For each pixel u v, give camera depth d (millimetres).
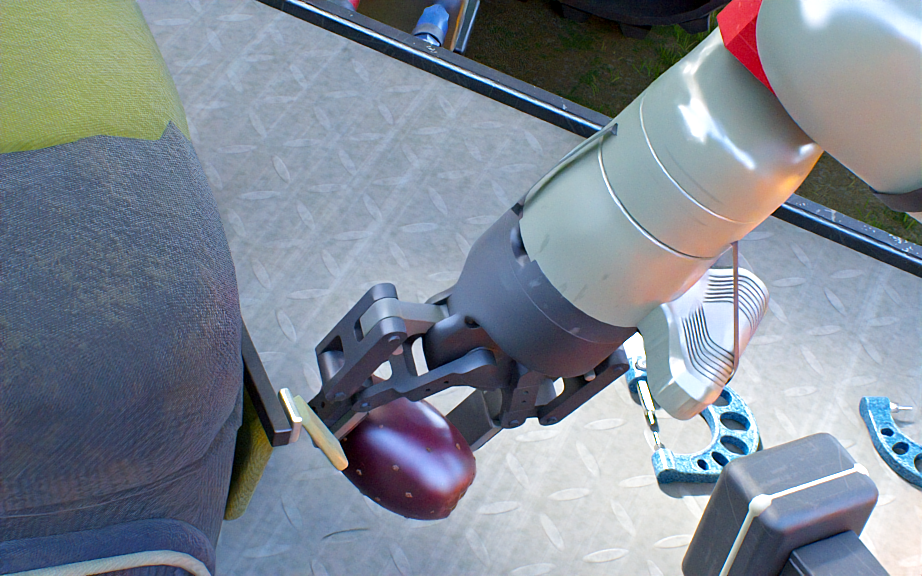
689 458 1191
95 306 811
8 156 849
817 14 722
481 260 875
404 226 1306
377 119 1381
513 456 1177
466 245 1305
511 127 1407
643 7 3275
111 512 835
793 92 743
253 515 1103
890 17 717
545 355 869
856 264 1378
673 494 1182
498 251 866
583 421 1210
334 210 1302
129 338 809
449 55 1432
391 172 1343
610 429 1210
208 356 829
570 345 863
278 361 1192
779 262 1361
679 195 802
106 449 808
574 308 847
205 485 867
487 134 1396
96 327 804
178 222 857
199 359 824
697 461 1196
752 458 1084
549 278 845
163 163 881
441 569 1103
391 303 876
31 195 836
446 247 1300
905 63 722
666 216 809
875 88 728
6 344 788
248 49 1408
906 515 1211
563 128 1419
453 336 887
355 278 1260
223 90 1368
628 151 813
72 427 797
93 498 823
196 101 1354
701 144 788
